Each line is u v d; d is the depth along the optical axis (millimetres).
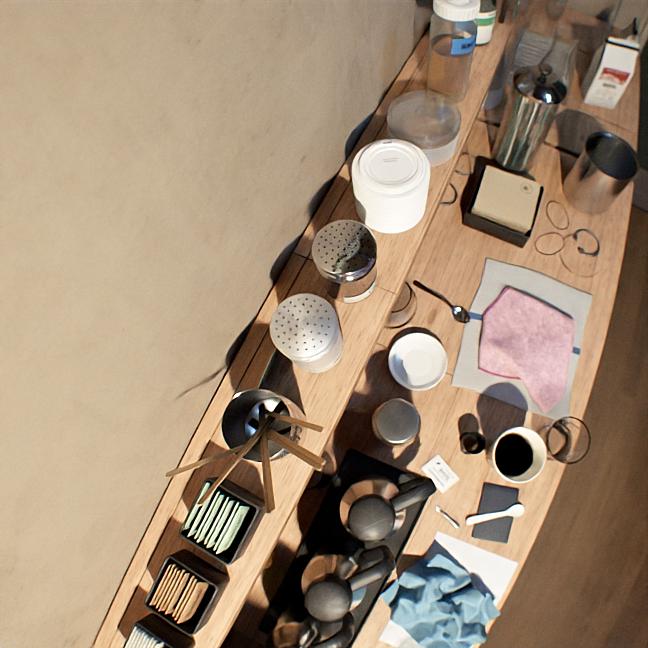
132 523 417
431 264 835
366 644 616
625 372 1552
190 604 381
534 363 721
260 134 363
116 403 323
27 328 212
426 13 637
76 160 201
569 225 826
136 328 314
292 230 524
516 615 1303
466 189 883
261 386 476
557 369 712
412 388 742
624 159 740
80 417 284
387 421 628
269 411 449
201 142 295
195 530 412
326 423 468
